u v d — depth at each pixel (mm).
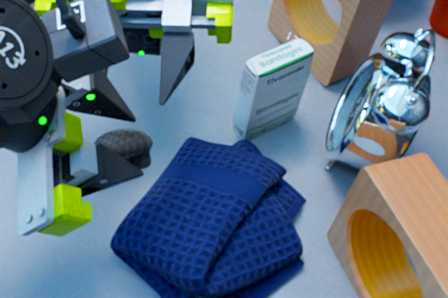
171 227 469
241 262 468
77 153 366
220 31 467
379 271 489
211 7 467
